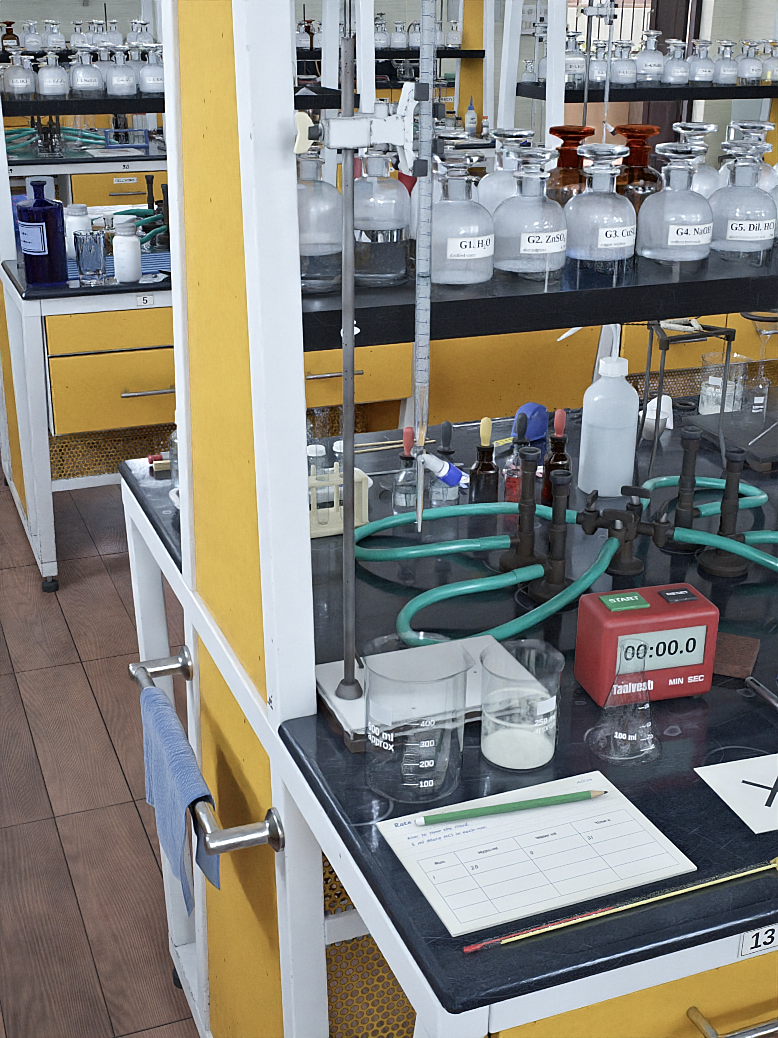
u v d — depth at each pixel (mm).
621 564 1556
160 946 2143
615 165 11763
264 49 1058
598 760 1176
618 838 1063
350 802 1111
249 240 1117
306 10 8585
